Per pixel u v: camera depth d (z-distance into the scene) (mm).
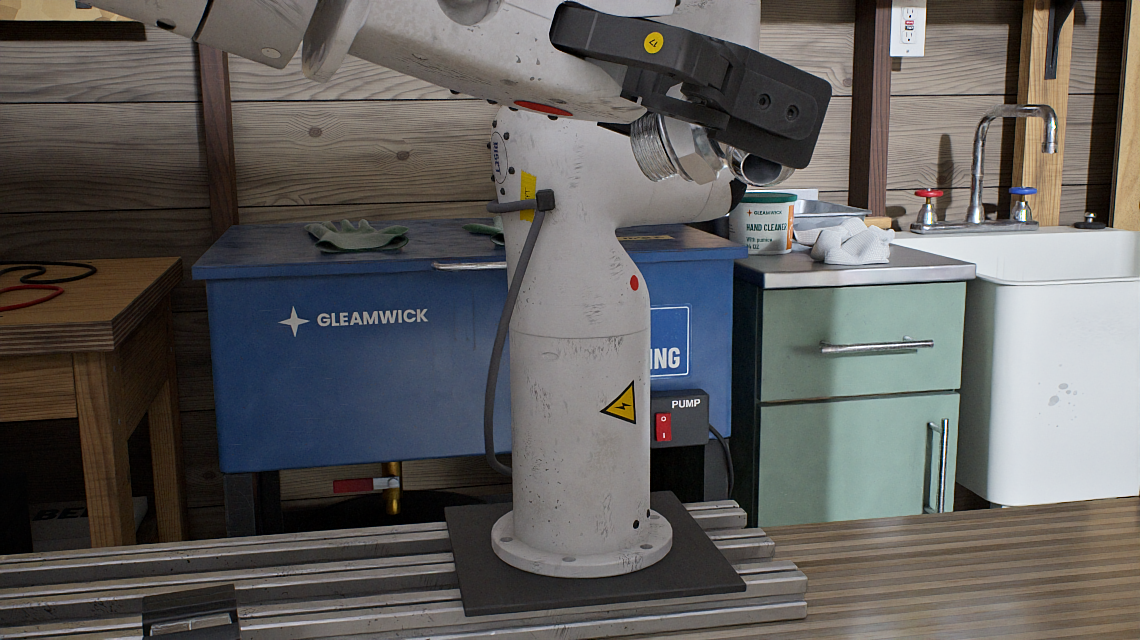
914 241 2055
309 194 2022
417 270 1366
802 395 1582
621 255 703
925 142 2246
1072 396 1602
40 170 1924
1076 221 2349
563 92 348
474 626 697
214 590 576
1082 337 1581
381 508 1722
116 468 1404
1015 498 1626
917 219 2125
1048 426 1606
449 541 805
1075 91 2292
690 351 1470
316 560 791
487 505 848
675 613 717
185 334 2024
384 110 2021
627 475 728
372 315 1376
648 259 1423
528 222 692
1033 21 2150
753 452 1604
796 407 1584
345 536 809
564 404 709
